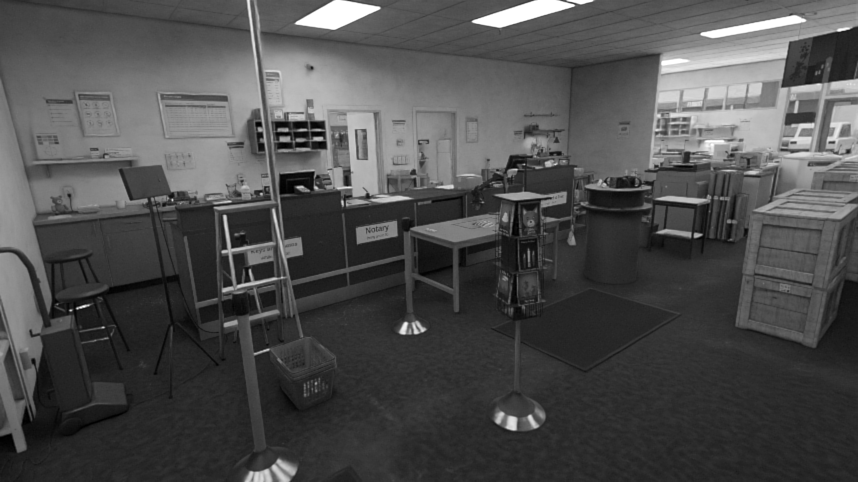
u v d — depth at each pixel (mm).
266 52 5800
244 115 5764
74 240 4500
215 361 3220
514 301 2325
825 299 3167
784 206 3540
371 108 6893
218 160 5664
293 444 2387
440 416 2581
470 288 4675
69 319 2613
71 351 2511
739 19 5890
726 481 2070
